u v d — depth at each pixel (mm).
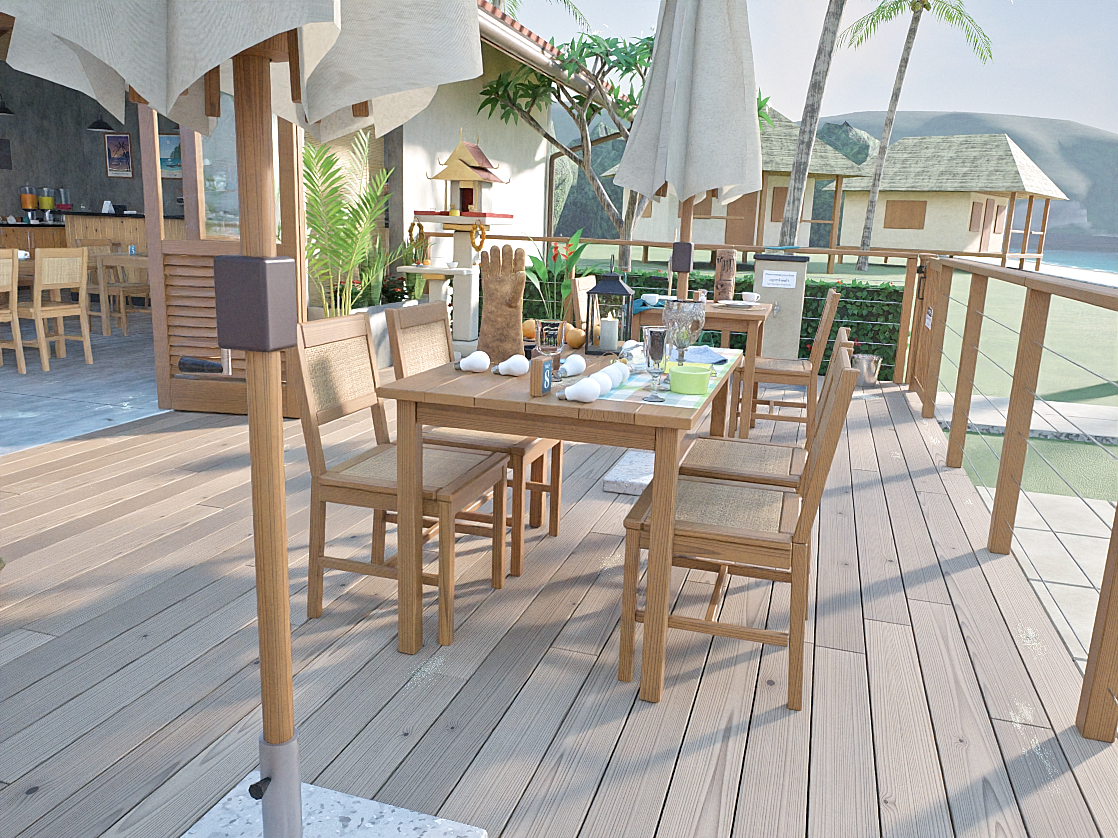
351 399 2583
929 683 2267
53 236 12066
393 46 1033
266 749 1312
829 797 1792
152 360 6645
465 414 2127
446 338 3184
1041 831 1711
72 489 3554
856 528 3448
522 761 1874
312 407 2378
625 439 2015
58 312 6136
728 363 2713
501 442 2808
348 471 2435
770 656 2380
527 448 2767
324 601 2614
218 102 1223
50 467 3840
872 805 1772
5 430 4435
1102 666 1993
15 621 2411
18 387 5485
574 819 1697
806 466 2360
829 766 1897
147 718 1977
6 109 11341
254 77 1105
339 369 2531
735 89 3401
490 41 6334
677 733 2000
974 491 4014
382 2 1025
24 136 12181
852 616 2649
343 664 2251
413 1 1033
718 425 3024
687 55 3439
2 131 11851
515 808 1737
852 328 7187
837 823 1714
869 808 1762
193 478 3762
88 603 2539
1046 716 2147
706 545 2080
